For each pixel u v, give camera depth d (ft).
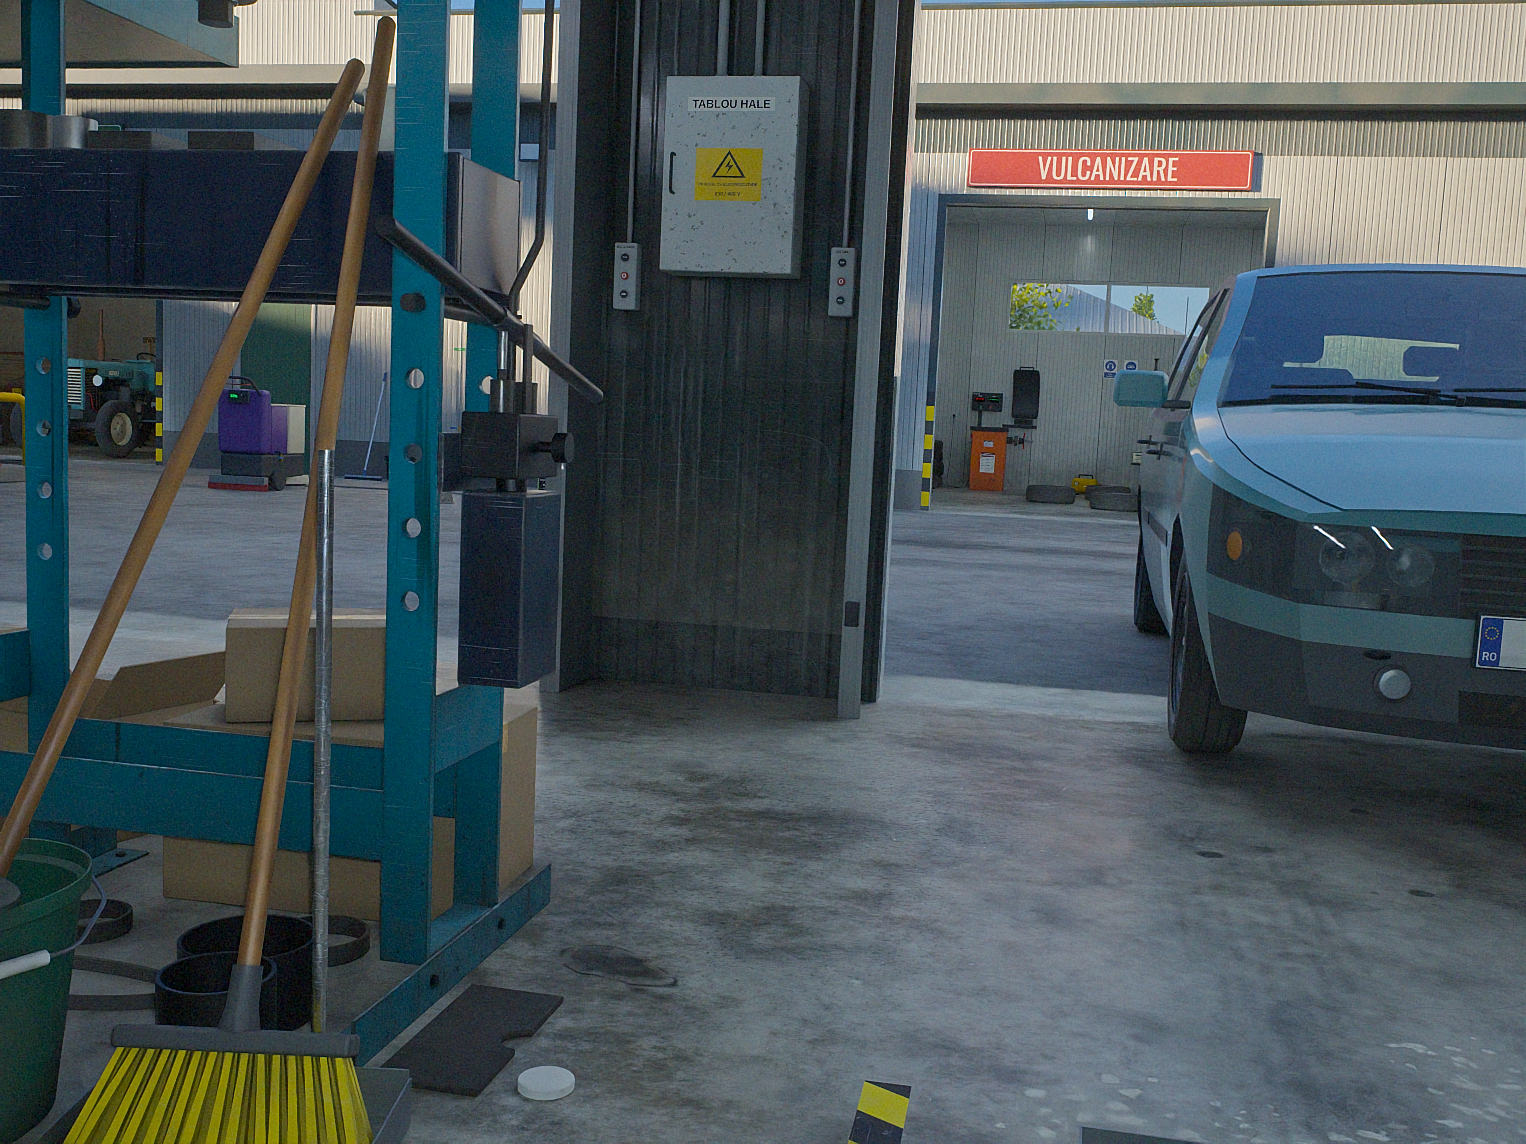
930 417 49.296
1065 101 46.298
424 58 6.095
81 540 26.279
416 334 6.223
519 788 8.331
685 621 14.682
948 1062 6.224
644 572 14.721
